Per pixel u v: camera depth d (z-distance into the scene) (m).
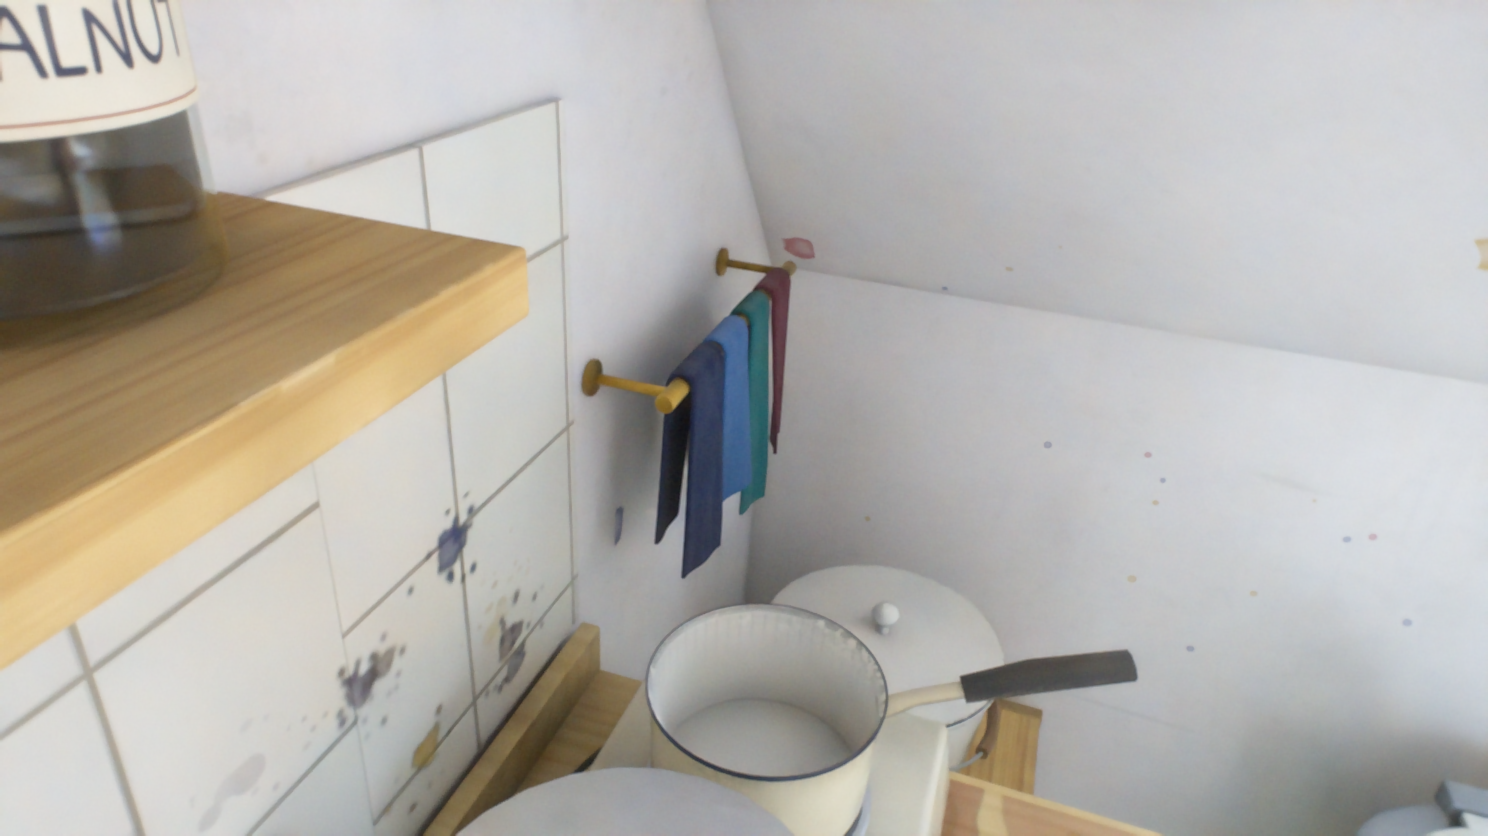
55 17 0.188
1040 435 1.283
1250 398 1.180
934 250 1.155
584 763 0.785
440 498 0.614
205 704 0.459
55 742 0.388
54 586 0.160
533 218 0.654
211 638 0.454
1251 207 0.939
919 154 1.002
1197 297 1.095
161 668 0.429
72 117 0.195
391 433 0.551
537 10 0.625
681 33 0.852
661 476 0.855
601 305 0.807
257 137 0.431
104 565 0.168
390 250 0.270
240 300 0.233
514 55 0.610
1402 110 0.791
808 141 1.034
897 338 1.285
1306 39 0.754
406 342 0.236
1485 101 0.763
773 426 1.063
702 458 0.861
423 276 0.255
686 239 0.967
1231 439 1.209
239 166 0.425
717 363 0.849
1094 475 1.285
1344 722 1.333
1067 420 1.263
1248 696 1.360
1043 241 1.079
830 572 1.237
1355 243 0.946
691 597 1.252
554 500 0.775
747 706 0.747
